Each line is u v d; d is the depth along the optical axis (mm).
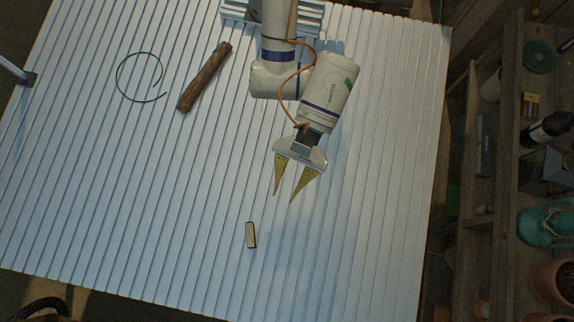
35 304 1586
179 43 1493
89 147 1380
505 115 1406
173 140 1393
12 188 1336
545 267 1218
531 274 1272
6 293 1979
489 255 1597
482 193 1663
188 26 1513
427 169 1387
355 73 818
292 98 952
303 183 884
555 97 1444
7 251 1282
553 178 1179
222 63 1479
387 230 1328
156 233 1308
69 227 1307
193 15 1526
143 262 1283
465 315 1535
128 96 1433
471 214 1639
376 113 1450
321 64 814
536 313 1231
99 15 1525
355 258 1302
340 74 800
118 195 1338
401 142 1411
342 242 1326
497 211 1337
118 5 1530
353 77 818
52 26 1510
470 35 1856
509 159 1324
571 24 1633
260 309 1254
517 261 1287
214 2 1543
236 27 1517
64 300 1975
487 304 1473
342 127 1420
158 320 1960
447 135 2079
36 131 1390
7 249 1284
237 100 1438
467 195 1660
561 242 1306
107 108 1423
